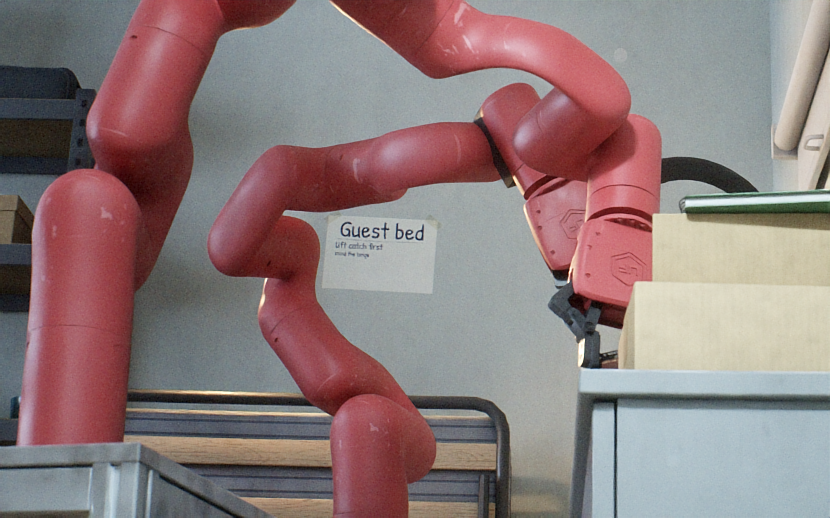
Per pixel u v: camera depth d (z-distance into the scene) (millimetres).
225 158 3996
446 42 2066
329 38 4111
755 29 4200
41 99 3684
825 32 3092
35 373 1794
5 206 3625
